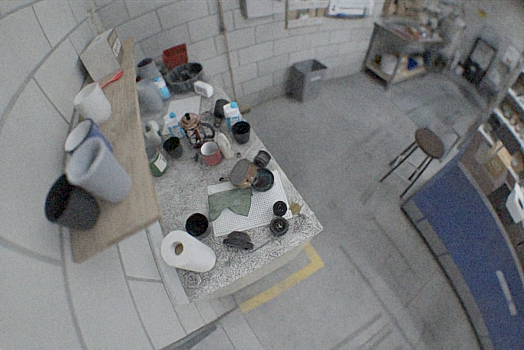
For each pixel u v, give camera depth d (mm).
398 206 1705
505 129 553
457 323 1046
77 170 232
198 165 901
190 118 806
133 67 538
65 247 237
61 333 125
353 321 1246
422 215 1394
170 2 1012
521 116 1080
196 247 521
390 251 1504
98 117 374
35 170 214
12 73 138
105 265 334
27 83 198
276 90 2350
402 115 2326
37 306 112
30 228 165
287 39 1810
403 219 1638
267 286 1424
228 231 748
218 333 1234
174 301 540
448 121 2323
